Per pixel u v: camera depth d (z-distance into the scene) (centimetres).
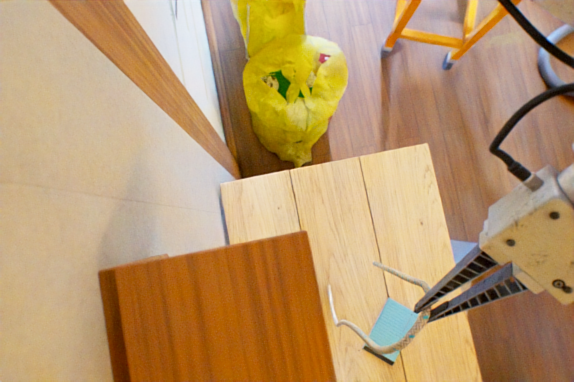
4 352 17.1
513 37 168.8
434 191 87.0
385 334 83.9
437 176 163.7
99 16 36.1
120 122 36.4
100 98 32.8
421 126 165.5
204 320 24.6
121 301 24.7
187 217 55.6
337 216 86.6
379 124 165.7
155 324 24.6
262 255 24.9
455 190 163.2
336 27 169.4
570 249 27.3
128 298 24.7
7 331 17.5
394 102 166.5
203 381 24.3
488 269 33.0
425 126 165.5
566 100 166.3
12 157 20.1
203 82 128.0
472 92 166.7
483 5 170.0
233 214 86.7
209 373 24.3
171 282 24.8
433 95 166.7
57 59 26.7
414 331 37.8
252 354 24.4
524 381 156.5
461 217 162.2
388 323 84.1
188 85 98.0
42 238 21.3
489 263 33.5
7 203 19.0
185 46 104.9
